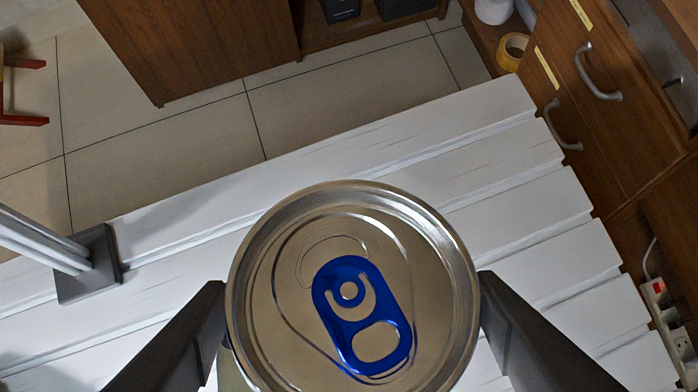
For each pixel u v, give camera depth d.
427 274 0.112
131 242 0.449
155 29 1.196
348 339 0.105
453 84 1.496
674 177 0.832
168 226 0.452
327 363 0.104
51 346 0.418
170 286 0.432
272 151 1.451
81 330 0.422
